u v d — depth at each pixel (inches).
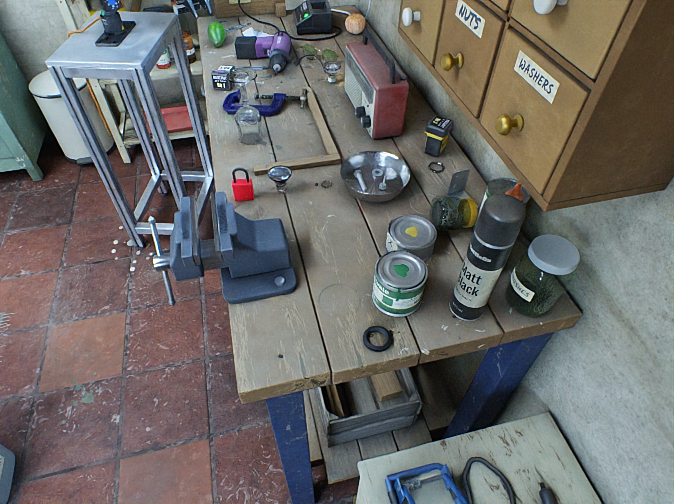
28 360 65.61
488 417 44.26
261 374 27.14
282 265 31.49
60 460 56.49
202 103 103.92
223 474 55.53
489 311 30.35
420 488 32.36
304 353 28.11
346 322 29.66
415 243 32.39
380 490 32.25
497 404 41.98
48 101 85.80
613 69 16.58
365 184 38.40
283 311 30.20
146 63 56.25
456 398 56.48
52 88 84.96
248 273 31.23
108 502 53.38
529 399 39.65
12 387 62.82
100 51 56.67
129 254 79.51
